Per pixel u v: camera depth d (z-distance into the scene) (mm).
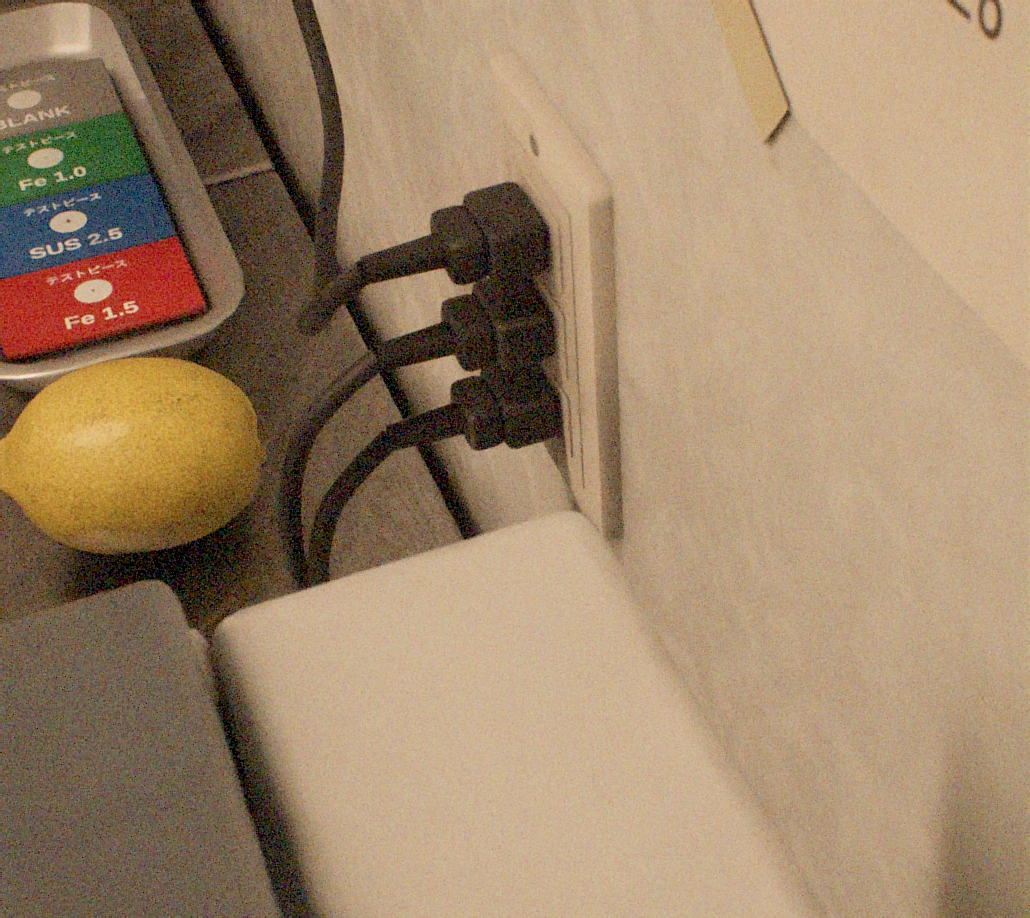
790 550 391
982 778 333
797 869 227
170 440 647
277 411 750
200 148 894
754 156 348
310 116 807
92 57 955
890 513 336
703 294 396
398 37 601
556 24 440
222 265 782
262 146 893
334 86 584
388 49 621
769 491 393
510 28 477
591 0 411
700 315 402
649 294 431
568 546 266
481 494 691
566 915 222
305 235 838
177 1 997
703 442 425
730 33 339
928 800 360
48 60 958
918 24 275
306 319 478
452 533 693
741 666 448
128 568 691
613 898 223
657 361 440
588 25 418
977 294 281
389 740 243
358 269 466
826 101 311
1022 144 257
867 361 327
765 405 380
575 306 469
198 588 681
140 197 850
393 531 696
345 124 734
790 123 329
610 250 447
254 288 811
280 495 507
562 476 535
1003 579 302
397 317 750
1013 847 330
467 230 466
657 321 431
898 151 292
